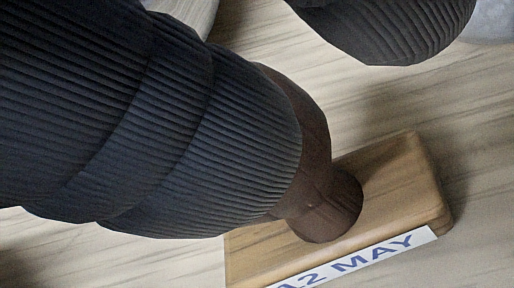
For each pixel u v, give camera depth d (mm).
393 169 131
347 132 168
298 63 188
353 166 134
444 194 140
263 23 202
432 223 125
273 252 127
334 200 118
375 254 131
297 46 192
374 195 129
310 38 193
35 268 169
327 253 125
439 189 130
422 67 174
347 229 125
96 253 167
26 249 174
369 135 165
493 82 164
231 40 201
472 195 146
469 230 141
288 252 127
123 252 165
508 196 143
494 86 163
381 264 143
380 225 124
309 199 101
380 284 140
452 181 150
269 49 195
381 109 169
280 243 128
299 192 93
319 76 182
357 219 126
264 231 131
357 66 181
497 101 160
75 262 167
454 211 145
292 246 127
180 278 156
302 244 127
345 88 177
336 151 165
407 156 132
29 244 174
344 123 170
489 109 159
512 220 140
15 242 176
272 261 126
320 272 129
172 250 161
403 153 133
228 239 132
